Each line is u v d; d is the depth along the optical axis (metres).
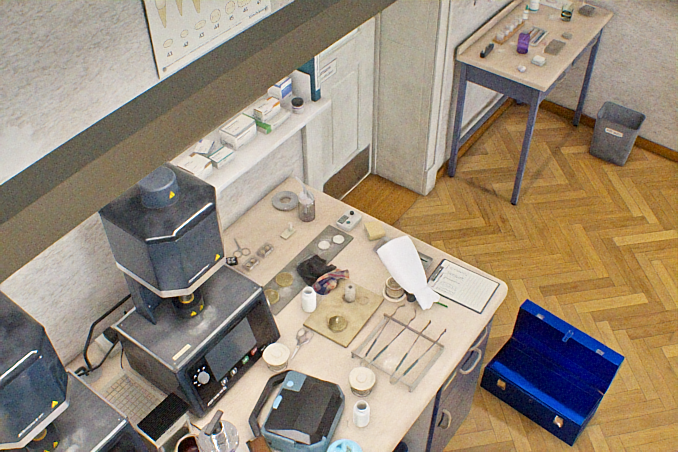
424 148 3.919
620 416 3.080
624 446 2.971
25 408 1.461
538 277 3.691
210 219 1.763
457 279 2.425
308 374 2.158
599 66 4.352
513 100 4.847
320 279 2.393
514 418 3.090
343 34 1.367
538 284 3.656
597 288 3.630
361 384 2.067
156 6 1.858
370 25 3.559
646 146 4.456
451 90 3.876
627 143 4.202
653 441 2.982
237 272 2.159
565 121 4.692
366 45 3.612
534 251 3.827
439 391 2.360
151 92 1.090
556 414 2.929
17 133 1.672
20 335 1.442
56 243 1.938
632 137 4.158
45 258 1.926
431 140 3.895
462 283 2.412
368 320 2.307
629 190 4.185
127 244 1.753
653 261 3.762
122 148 1.006
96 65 1.791
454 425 2.861
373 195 4.157
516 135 4.578
